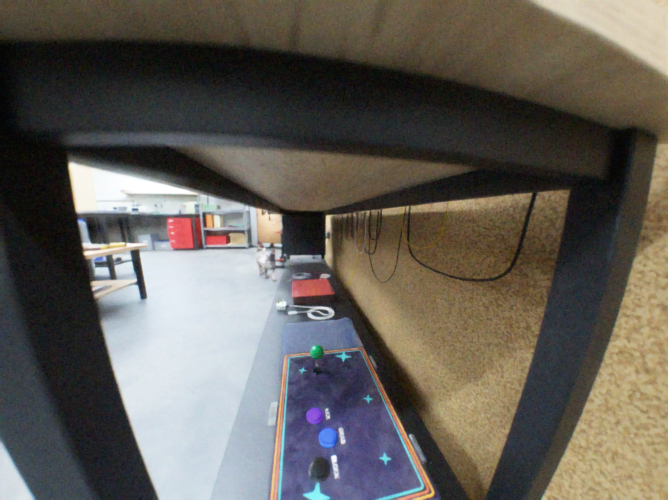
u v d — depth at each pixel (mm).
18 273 77
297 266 2025
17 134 73
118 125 79
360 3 64
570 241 167
